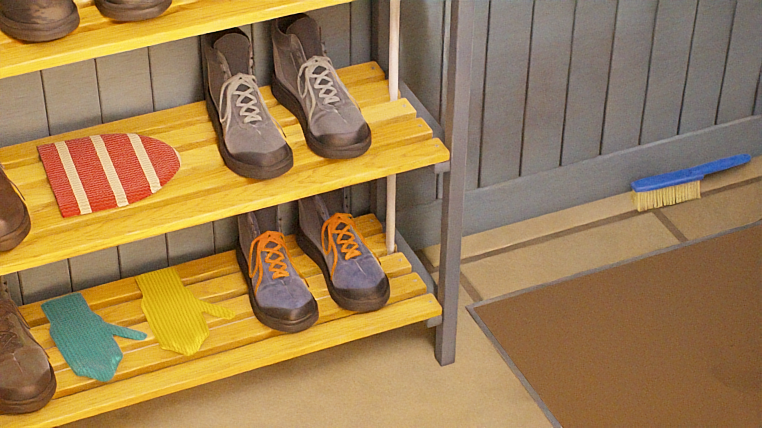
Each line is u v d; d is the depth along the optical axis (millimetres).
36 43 2538
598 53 3461
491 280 3513
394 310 3200
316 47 2967
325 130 2920
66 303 3193
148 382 3043
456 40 2813
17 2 2521
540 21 3342
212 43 2991
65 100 2996
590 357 3325
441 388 3265
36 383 2955
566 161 3618
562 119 3535
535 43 3373
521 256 3575
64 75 2963
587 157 3637
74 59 2530
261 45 3098
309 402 3231
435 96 3350
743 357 3329
